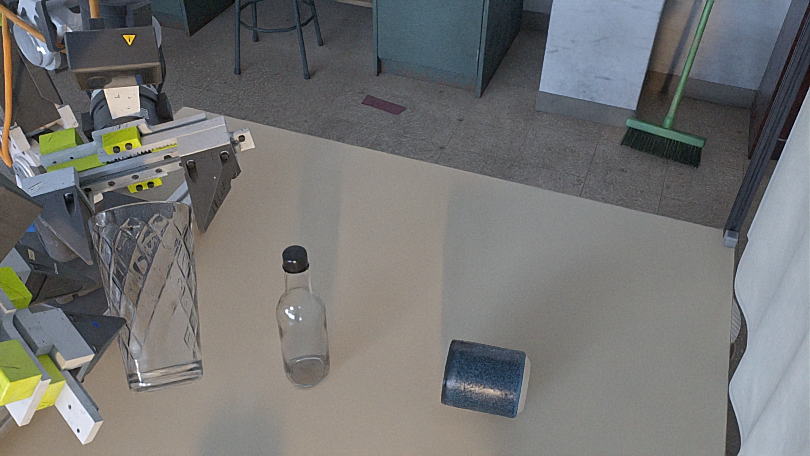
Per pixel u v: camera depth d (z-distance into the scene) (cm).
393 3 278.1
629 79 264.3
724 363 97.1
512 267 109.8
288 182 124.0
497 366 86.2
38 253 52.8
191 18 321.2
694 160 255.4
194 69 303.1
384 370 95.2
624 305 104.5
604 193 247.3
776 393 74.9
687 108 287.9
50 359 45.9
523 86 298.0
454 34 277.0
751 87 282.9
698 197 246.6
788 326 79.1
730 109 288.0
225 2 342.6
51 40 64.7
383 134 270.7
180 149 61.6
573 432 88.8
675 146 255.8
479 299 104.8
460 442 87.5
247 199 120.4
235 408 90.5
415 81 299.3
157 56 57.9
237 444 86.8
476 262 110.4
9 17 67.6
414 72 298.3
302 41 289.6
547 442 87.7
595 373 95.5
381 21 284.7
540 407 91.4
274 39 323.7
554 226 116.9
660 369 96.2
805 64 95.3
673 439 88.4
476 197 122.0
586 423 89.8
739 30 271.6
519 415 90.5
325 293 105.1
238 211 118.2
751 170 107.0
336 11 345.4
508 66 309.9
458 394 86.5
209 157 61.5
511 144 267.5
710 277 109.0
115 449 86.0
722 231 116.8
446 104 286.8
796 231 88.7
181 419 89.2
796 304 77.7
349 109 282.8
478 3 265.9
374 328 100.4
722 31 274.0
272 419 89.4
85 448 86.0
